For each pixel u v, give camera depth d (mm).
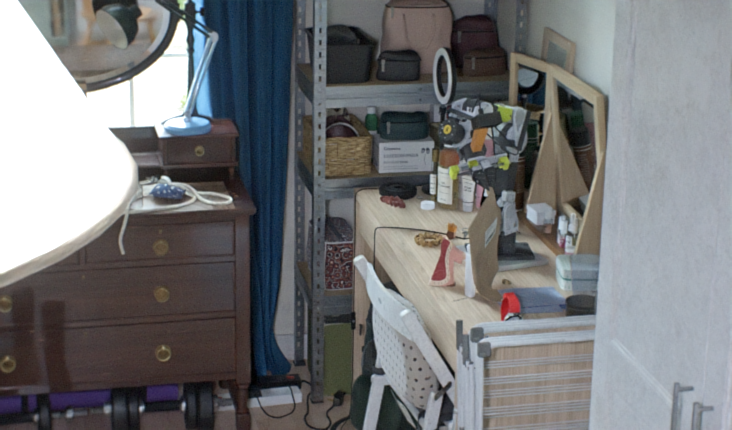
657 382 2884
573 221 4474
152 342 4883
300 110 5465
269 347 5510
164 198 4885
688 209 2716
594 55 4618
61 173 494
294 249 5561
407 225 4765
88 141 523
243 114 5241
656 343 2883
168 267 4823
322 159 5122
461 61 5335
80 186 500
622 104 2963
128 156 568
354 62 5082
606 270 3087
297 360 5692
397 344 4195
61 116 512
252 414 5280
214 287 4875
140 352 4884
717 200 2585
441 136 4202
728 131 2532
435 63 5035
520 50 5278
